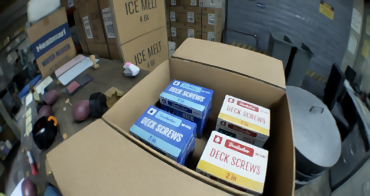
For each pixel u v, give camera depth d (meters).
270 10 1.479
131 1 0.571
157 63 0.948
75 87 0.503
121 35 0.610
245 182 0.154
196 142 0.306
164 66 0.327
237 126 0.230
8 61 1.824
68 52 0.867
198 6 1.862
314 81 1.513
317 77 1.446
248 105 0.259
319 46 1.196
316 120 0.375
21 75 2.674
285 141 0.170
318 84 1.474
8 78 2.006
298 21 1.272
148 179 0.122
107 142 0.155
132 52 0.717
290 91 0.538
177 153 0.196
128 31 0.639
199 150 0.290
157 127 0.233
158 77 0.318
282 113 0.218
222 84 0.302
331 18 0.799
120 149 0.149
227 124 0.240
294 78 1.139
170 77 0.369
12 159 0.871
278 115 0.240
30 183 0.154
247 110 0.250
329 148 0.281
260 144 0.223
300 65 1.019
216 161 0.182
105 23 0.594
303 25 1.244
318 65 1.348
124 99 0.237
